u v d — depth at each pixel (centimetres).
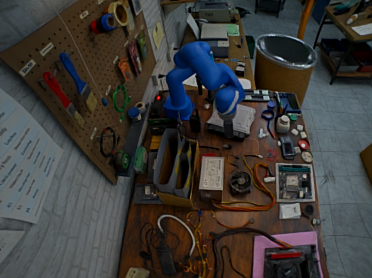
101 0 57.1
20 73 33.8
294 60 146.8
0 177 32.7
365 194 164.2
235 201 89.7
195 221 86.9
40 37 37.4
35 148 40.4
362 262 136.9
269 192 88.1
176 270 75.4
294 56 150.1
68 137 53.9
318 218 77.4
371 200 160.6
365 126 207.0
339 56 253.4
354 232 148.1
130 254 80.6
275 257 68.6
